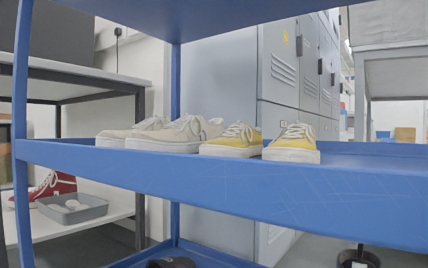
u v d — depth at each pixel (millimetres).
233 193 172
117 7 585
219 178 179
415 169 322
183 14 631
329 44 1644
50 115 1675
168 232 1025
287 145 333
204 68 900
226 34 843
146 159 225
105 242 1173
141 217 1000
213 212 888
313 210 141
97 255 1040
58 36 988
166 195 211
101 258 1016
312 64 1267
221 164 178
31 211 935
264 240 821
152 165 221
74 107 1450
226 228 857
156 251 815
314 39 1301
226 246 858
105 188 1262
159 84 1011
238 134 438
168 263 640
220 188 179
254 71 785
